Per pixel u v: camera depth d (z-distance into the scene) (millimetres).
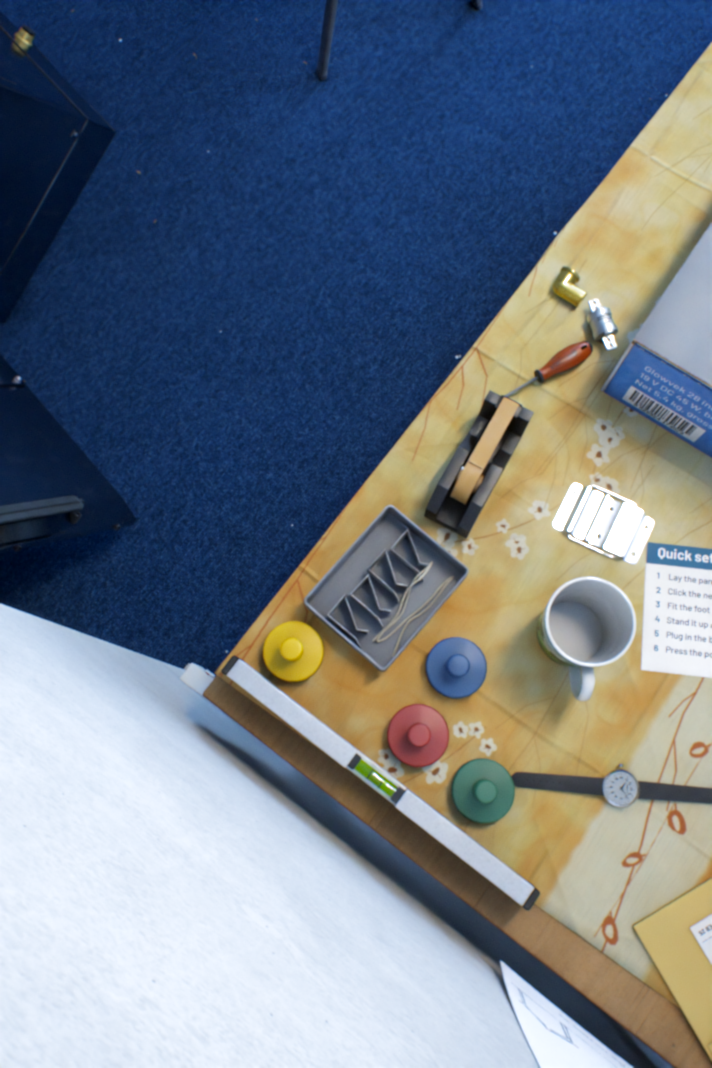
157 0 2050
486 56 2004
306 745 942
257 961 398
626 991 884
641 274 1059
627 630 881
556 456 1010
